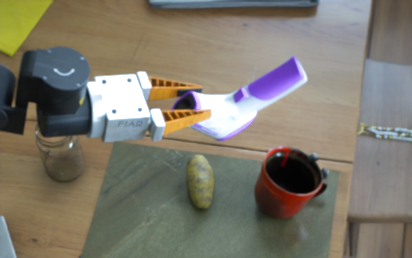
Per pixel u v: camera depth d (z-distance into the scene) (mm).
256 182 1299
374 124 1766
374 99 1797
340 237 1301
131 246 1323
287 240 1305
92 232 1341
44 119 913
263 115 1425
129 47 1524
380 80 1820
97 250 1324
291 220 1321
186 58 1500
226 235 1318
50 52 869
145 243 1323
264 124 1416
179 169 1385
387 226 2154
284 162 1305
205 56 1499
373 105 1790
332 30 1503
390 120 1767
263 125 1415
